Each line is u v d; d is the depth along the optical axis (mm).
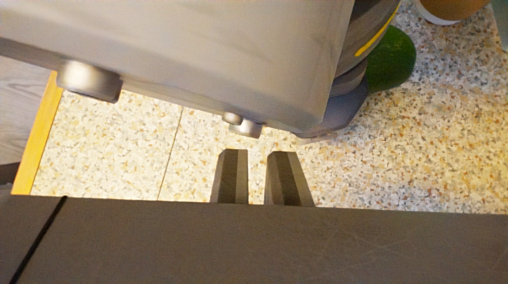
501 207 318
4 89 1270
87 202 71
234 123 58
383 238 66
